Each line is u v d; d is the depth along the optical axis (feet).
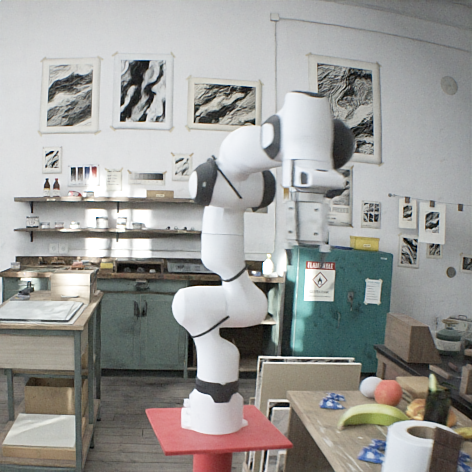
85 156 17.765
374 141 17.460
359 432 4.652
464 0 15.374
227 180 4.592
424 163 17.551
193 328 5.161
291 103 3.160
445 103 17.104
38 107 17.470
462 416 4.943
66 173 17.874
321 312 16.866
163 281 16.461
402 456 3.529
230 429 5.297
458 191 17.690
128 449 11.941
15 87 17.342
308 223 3.295
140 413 14.130
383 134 17.413
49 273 16.344
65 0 16.741
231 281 5.083
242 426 5.456
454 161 17.493
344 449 4.306
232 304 5.105
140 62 17.146
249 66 17.109
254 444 5.034
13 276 16.373
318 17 16.690
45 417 11.477
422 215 17.063
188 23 16.862
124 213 18.094
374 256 16.516
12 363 9.546
